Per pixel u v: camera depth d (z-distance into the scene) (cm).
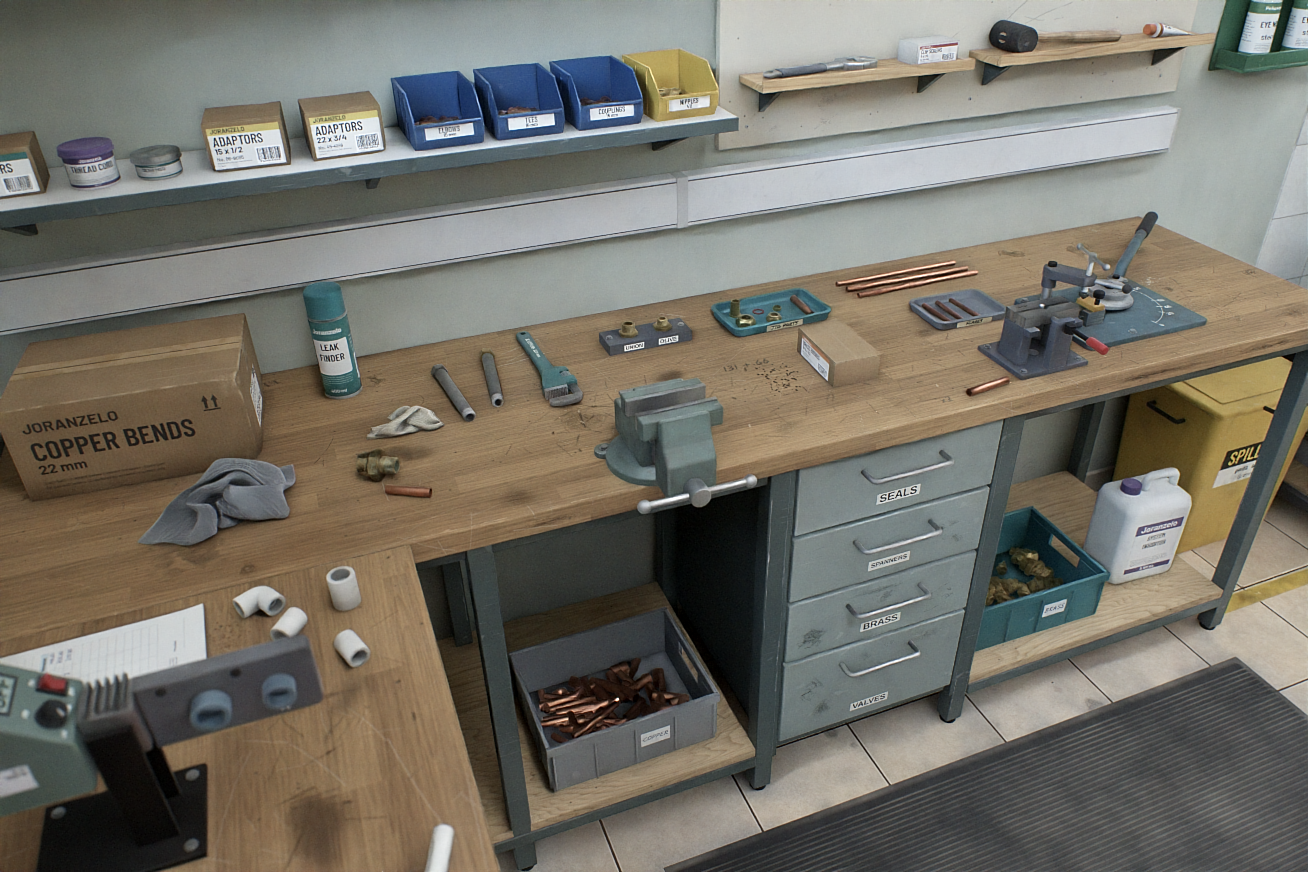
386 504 147.0
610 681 211.7
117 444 148.3
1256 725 218.1
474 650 223.9
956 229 225.6
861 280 211.6
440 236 178.0
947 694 215.2
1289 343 191.0
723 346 188.2
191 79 154.5
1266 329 190.3
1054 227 236.2
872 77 183.2
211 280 167.2
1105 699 226.1
